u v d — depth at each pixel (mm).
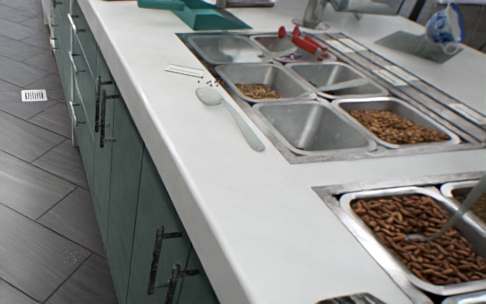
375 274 467
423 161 653
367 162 642
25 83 2782
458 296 450
